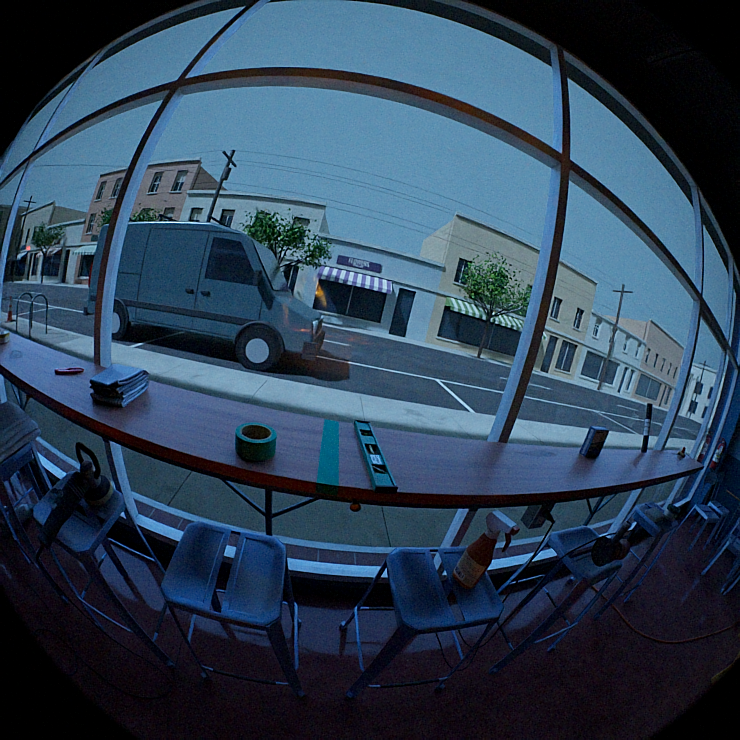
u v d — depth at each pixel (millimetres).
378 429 899
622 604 1049
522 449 991
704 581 870
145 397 620
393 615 1103
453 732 405
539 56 742
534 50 704
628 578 954
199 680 399
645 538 1795
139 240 3358
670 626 631
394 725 453
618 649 673
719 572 848
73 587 263
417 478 664
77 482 375
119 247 643
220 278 3946
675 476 971
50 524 223
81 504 394
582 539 892
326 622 976
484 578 685
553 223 874
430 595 607
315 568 1129
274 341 4392
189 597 381
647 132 875
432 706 565
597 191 860
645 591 1099
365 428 847
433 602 583
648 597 1024
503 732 358
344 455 691
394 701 588
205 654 549
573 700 434
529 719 402
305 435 737
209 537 587
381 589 1188
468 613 549
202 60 411
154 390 680
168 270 3684
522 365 996
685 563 1242
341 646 856
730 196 936
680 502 2162
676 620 651
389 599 1209
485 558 612
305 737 314
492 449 938
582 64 614
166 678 307
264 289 4151
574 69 715
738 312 1754
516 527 576
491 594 620
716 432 2075
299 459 617
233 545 1136
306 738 310
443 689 664
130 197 584
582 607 1121
